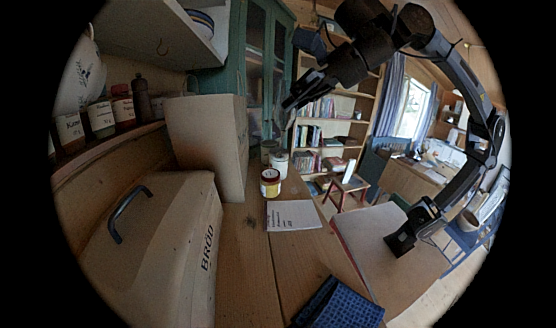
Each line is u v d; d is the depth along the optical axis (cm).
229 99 21.2
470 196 84.7
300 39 17.1
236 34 40.1
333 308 10.6
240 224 26.8
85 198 6.5
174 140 22.4
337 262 18.7
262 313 10.9
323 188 142.6
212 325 7.3
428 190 63.0
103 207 10.0
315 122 127.3
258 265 18.5
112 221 6.4
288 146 114.2
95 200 8.5
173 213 13.0
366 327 6.3
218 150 25.0
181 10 8.7
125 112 13.1
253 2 37.8
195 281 9.5
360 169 152.3
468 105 8.2
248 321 9.5
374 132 145.4
